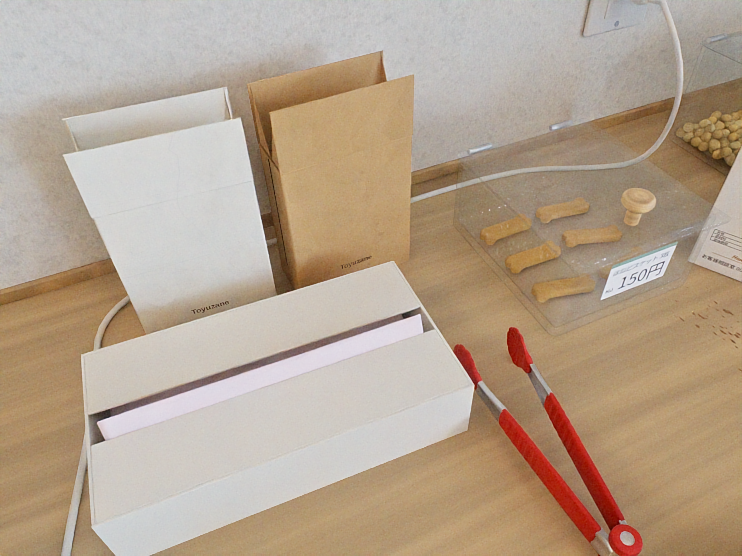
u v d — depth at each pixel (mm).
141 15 386
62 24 370
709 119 610
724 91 686
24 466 370
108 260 490
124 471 311
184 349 370
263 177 504
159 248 386
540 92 574
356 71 410
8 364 429
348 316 386
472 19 490
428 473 359
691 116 653
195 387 373
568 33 542
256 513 344
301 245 429
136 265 389
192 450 319
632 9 546
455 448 370
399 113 396
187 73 422
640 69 611
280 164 377
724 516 335
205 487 305
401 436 351
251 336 376
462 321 446
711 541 325
